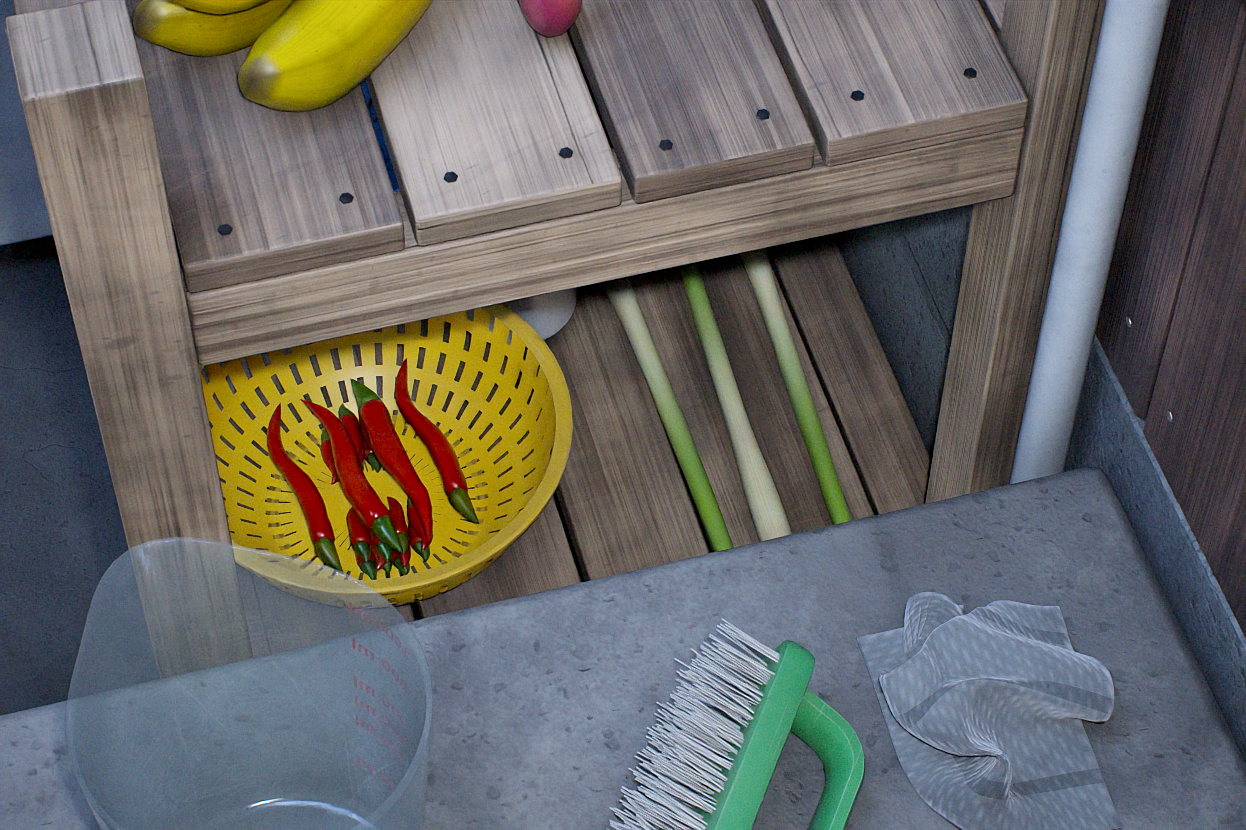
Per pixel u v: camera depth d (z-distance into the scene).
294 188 0.982
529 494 1.331
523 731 1.053
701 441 1.391
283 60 0.970
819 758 1.047
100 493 2.009
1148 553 1.119
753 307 1.445
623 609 1.088
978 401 1.159
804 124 1.004
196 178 0.985
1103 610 1.089
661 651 1.076
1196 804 1.035
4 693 1.903
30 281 2.133
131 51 0.883
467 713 1.058
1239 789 1.040
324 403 1.385
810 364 1.422
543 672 1.069
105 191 0.912
